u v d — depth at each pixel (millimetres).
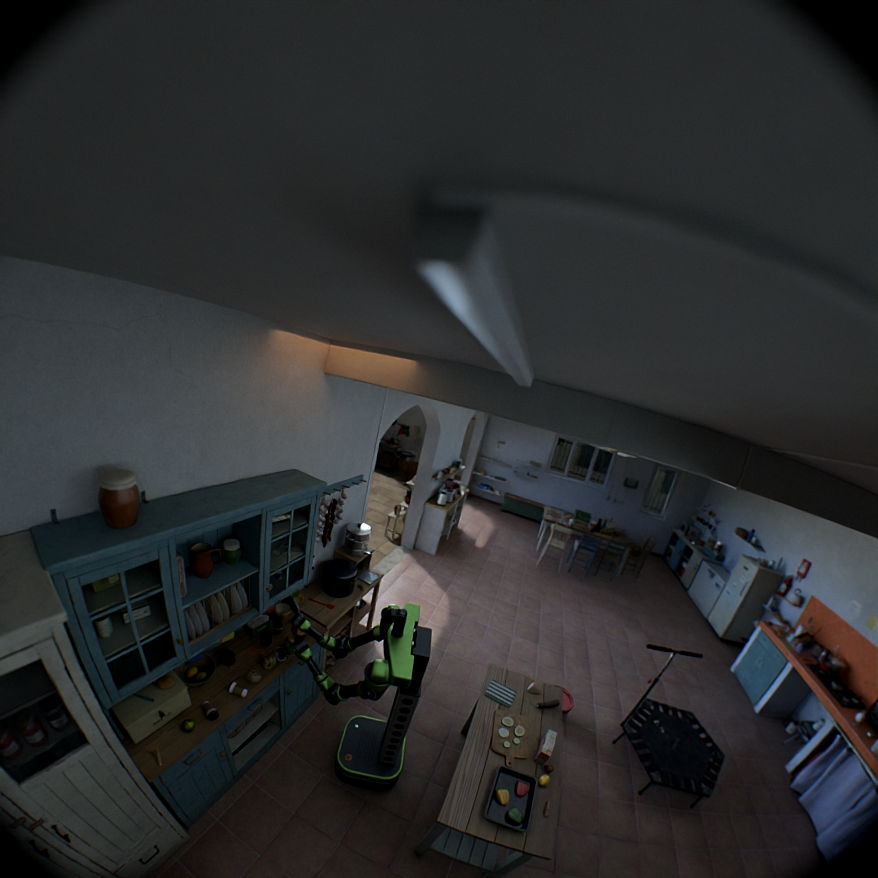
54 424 693
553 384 1544
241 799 1230
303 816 1267
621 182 159
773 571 3442
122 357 879
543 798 1137
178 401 1162
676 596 5260
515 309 487
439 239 258
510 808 1072
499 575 5060
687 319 325
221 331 1261
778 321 223
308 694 2077
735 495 5442
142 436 1039
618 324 438
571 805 1578
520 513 8113
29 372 575
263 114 147
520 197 205
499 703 1786
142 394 997
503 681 1986
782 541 3658
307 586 2497
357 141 179
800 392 356
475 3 66
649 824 1323
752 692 2522
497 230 279
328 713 2124
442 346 1229
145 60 77
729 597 3979
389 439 9719
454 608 3973
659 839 1180
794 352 259
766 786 1336
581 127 126
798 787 1138
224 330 1274
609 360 686
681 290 266
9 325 477
